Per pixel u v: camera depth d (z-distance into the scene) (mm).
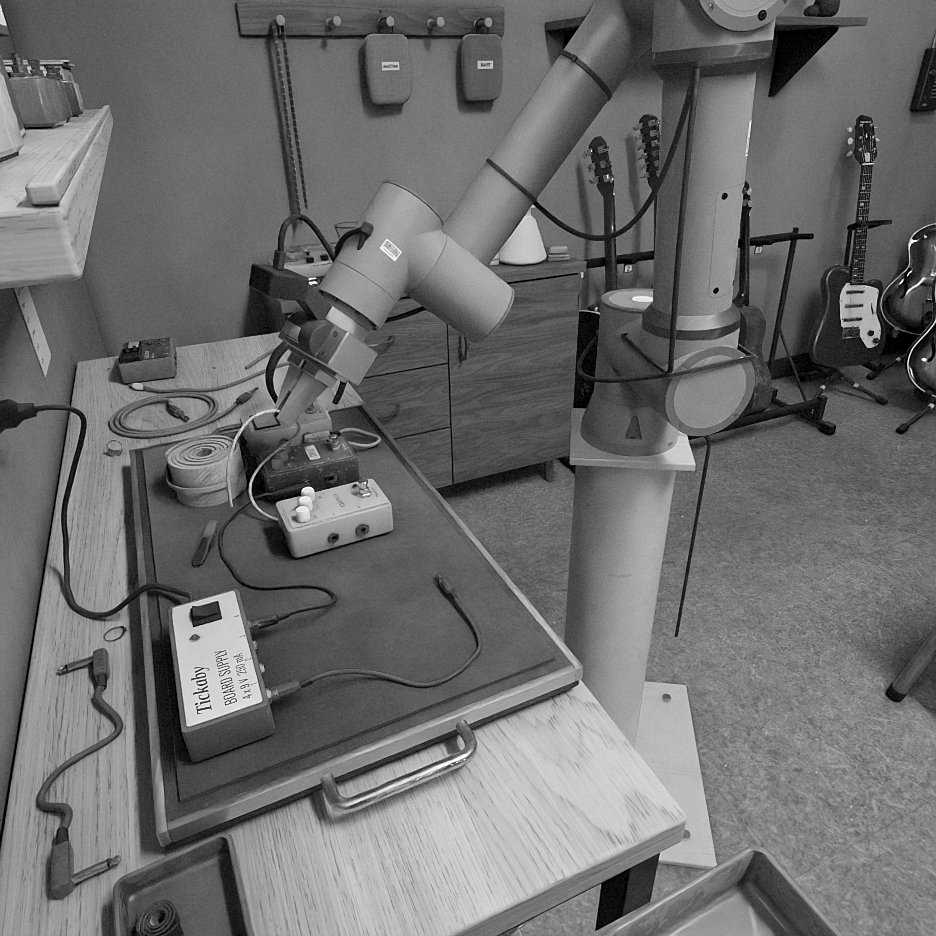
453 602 653
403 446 2040
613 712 1261
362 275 705
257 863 472
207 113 1818
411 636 614
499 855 473
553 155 804
